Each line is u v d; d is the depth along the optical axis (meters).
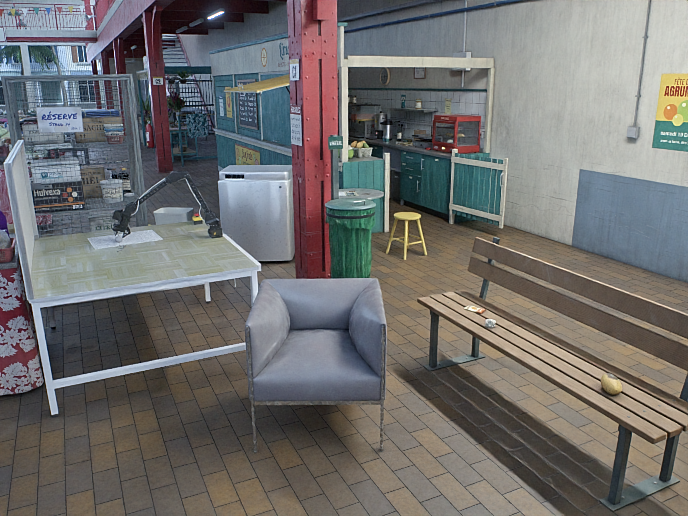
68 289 3.237
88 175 4.926
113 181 5.277
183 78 13.846
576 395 2.670
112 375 3.401
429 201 8.270
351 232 4.376
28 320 3.489
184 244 4.135
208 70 15.455
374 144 9.487
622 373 2.836
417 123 9.293
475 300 3.814
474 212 7.318
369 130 10.196
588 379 2.783
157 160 12.509
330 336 3.180
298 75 4.515
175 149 15.178
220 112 12.109
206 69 13.926
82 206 5.041
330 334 3.208
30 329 3.507
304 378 2.882
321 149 4.710
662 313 2.702
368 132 10.198
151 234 4.404
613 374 2.833
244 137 10.450
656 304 2.733
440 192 7.992
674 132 5.369
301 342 3.104
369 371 2.905
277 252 6.093
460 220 7.908
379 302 3.041
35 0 34.584
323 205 4.844
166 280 3.388
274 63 8.620
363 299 3.170
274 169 6.062
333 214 4.360
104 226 5.542
